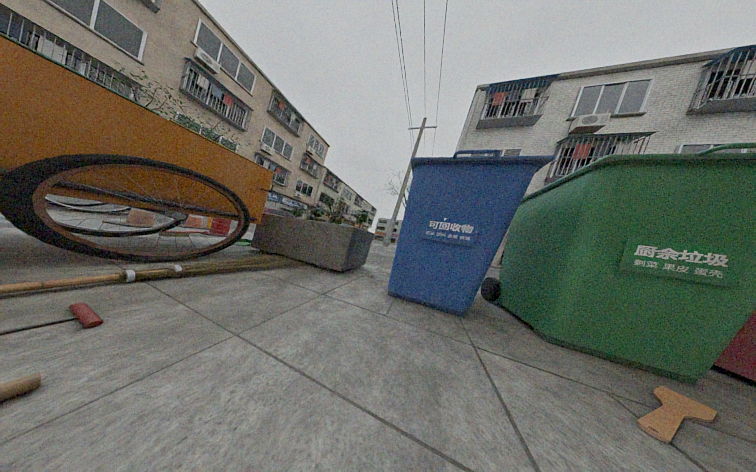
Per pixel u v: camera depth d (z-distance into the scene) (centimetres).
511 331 56.0
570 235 51.6
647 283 43.7
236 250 108.3
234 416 18.9
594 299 47.4
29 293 33.3
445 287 61.6
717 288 39.8
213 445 16.3
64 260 50.7
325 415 20.7
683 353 41.8
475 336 48.1
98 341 25.4
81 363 21.8
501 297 82.0
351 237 90.6
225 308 40.1
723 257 39.1
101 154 46.4
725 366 50.7
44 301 31.9
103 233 84.5
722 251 39.3
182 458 15.1
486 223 56.5
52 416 16.4
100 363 22.2
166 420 17.5
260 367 25.8
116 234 88.1
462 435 21.1
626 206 44.8
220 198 80.8
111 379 20.5
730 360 50.2
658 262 42.4
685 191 41.2
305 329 37.4
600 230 46.7
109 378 20.6
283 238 107.5
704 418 30.6
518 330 57.9
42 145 42.7
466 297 59.2
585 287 48.0
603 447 22.7
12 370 19.6
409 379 28.5
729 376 50.9
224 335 31.2
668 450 23.9
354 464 16.7
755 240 37.8
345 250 91.0
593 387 34.9
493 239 55.9
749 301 38.2
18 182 38.1
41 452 14.1
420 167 64.2
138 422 17.0
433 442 19.8
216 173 76.5
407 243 66.3
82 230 79.2
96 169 46.3
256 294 50.4
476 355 38.9
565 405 28.8
